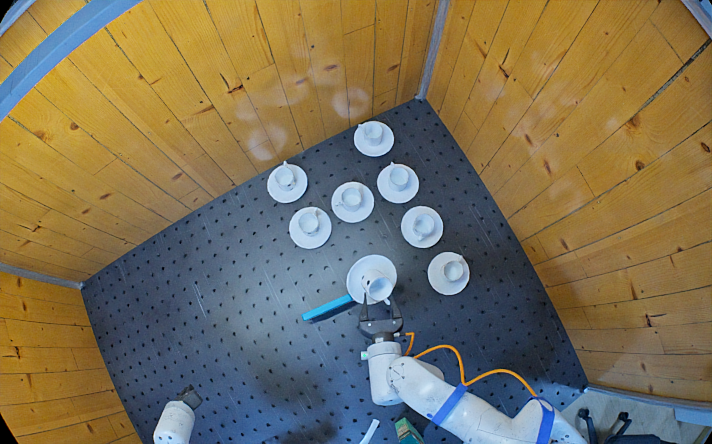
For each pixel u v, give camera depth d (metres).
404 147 1.235
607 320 0.809
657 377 0.629
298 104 0.975
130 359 1.047
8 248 0.657
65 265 0.942
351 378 1.047
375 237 1.157
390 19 0.819
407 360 0.663
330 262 1.139
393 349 0.768
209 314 1.096
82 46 0.423
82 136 0.595
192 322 1.088
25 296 0.755
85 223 0.847
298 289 1.118
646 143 0.484
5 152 0.449
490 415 0.550
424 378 0.617
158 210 1.045
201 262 1.139
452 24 0.869
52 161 0.581
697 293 0.455
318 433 0.999
